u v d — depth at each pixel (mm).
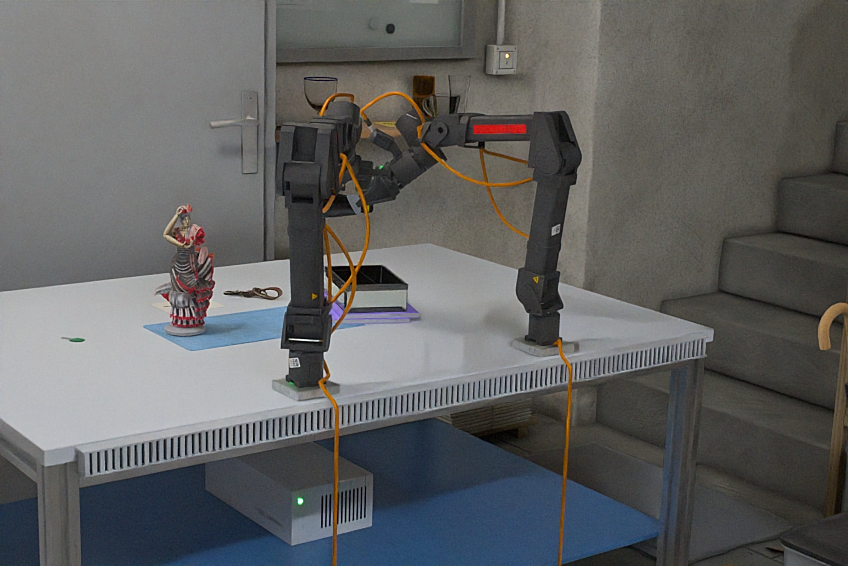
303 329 2520
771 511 3978
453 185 4457
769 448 4118
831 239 4849
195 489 3361
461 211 4498
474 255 4564
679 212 4724
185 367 2676
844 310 2911
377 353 2808
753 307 4712
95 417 2382
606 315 3159
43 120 3419
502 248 4627
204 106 3588
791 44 4879
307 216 2438
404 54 4161
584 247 4499
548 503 3345
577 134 4469
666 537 3193
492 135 2822
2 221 3430
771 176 4964
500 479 3486
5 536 3065
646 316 3161
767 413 4226
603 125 4434
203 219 3655
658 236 4685
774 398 4372
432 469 3538
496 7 4406
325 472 3150
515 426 4484
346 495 3119
